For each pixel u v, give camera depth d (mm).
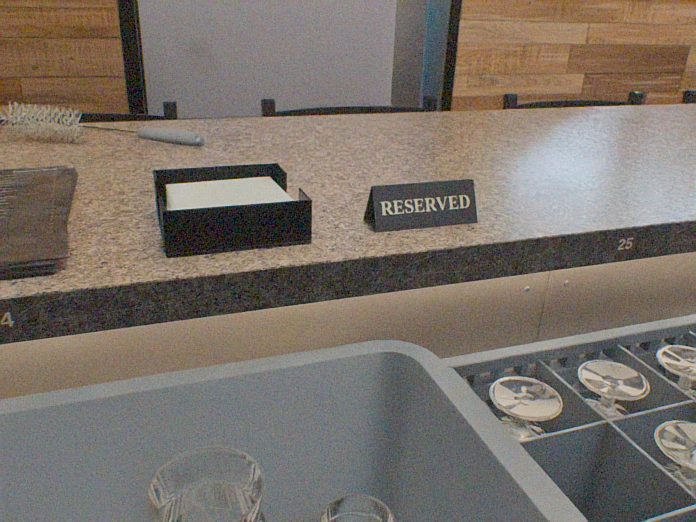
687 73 2839
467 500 456
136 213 724
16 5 1869
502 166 980
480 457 440
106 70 2019
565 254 724
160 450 496
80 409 464
